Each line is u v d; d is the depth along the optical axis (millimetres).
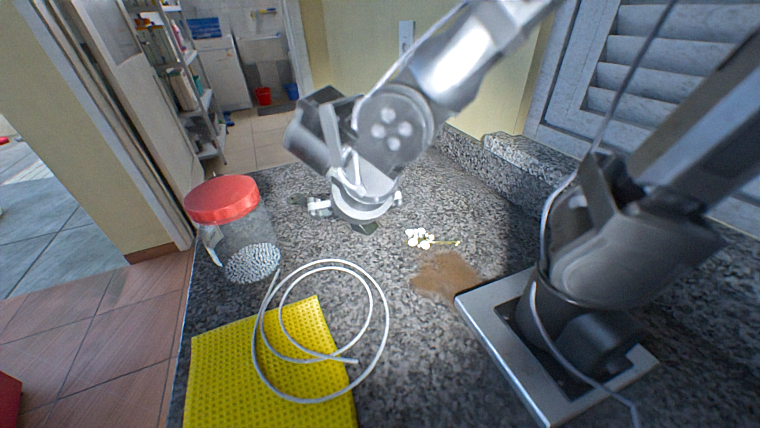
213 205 315
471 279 372
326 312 346
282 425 255
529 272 357
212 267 417
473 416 253
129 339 1299
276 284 385
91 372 1188
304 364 297
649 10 307
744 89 134
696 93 160
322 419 257
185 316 352
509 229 447
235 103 3998
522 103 458
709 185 154
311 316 341
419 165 632
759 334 255
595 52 363
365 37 971
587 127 398
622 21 337
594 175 206
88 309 1446
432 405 262
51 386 1152
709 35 280
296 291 374
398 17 736
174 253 1746
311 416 259
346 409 261
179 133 2199
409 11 682
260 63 4112
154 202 1540
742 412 245
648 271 177
